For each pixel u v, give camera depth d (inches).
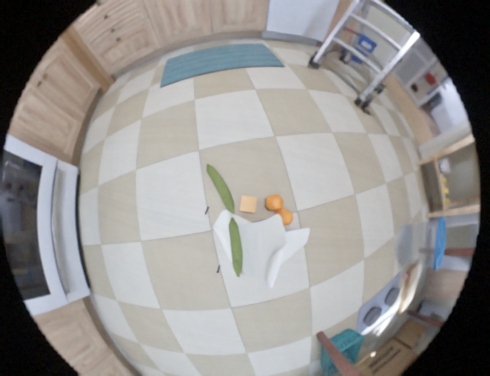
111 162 19.40
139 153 19.50
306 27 18.96
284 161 19.01
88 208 17.84
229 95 21.33
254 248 14.38
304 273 16.31
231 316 15.26
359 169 18.92
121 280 15.72
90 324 8.40
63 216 12.29
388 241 16.52
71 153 15.64
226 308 15.53
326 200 18.03
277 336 14.31
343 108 21.40
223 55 24.28
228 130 19.90
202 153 19.27
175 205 18.00
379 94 24.33
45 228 6.98
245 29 22.05
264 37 26.68
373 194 18.15
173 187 18.44
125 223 17.49
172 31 17.56
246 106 20.79
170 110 20.98
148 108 21.36
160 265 16.51
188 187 18.43
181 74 22.91
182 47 25.68
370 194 18.15
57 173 10.77
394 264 15.47
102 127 21.31
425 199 17.76
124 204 18.01
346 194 18.16
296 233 15.37
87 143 20.74
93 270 15.59
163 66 24.59
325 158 19.16
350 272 15.99
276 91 21.61
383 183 18.52
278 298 15.72
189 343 13.88
